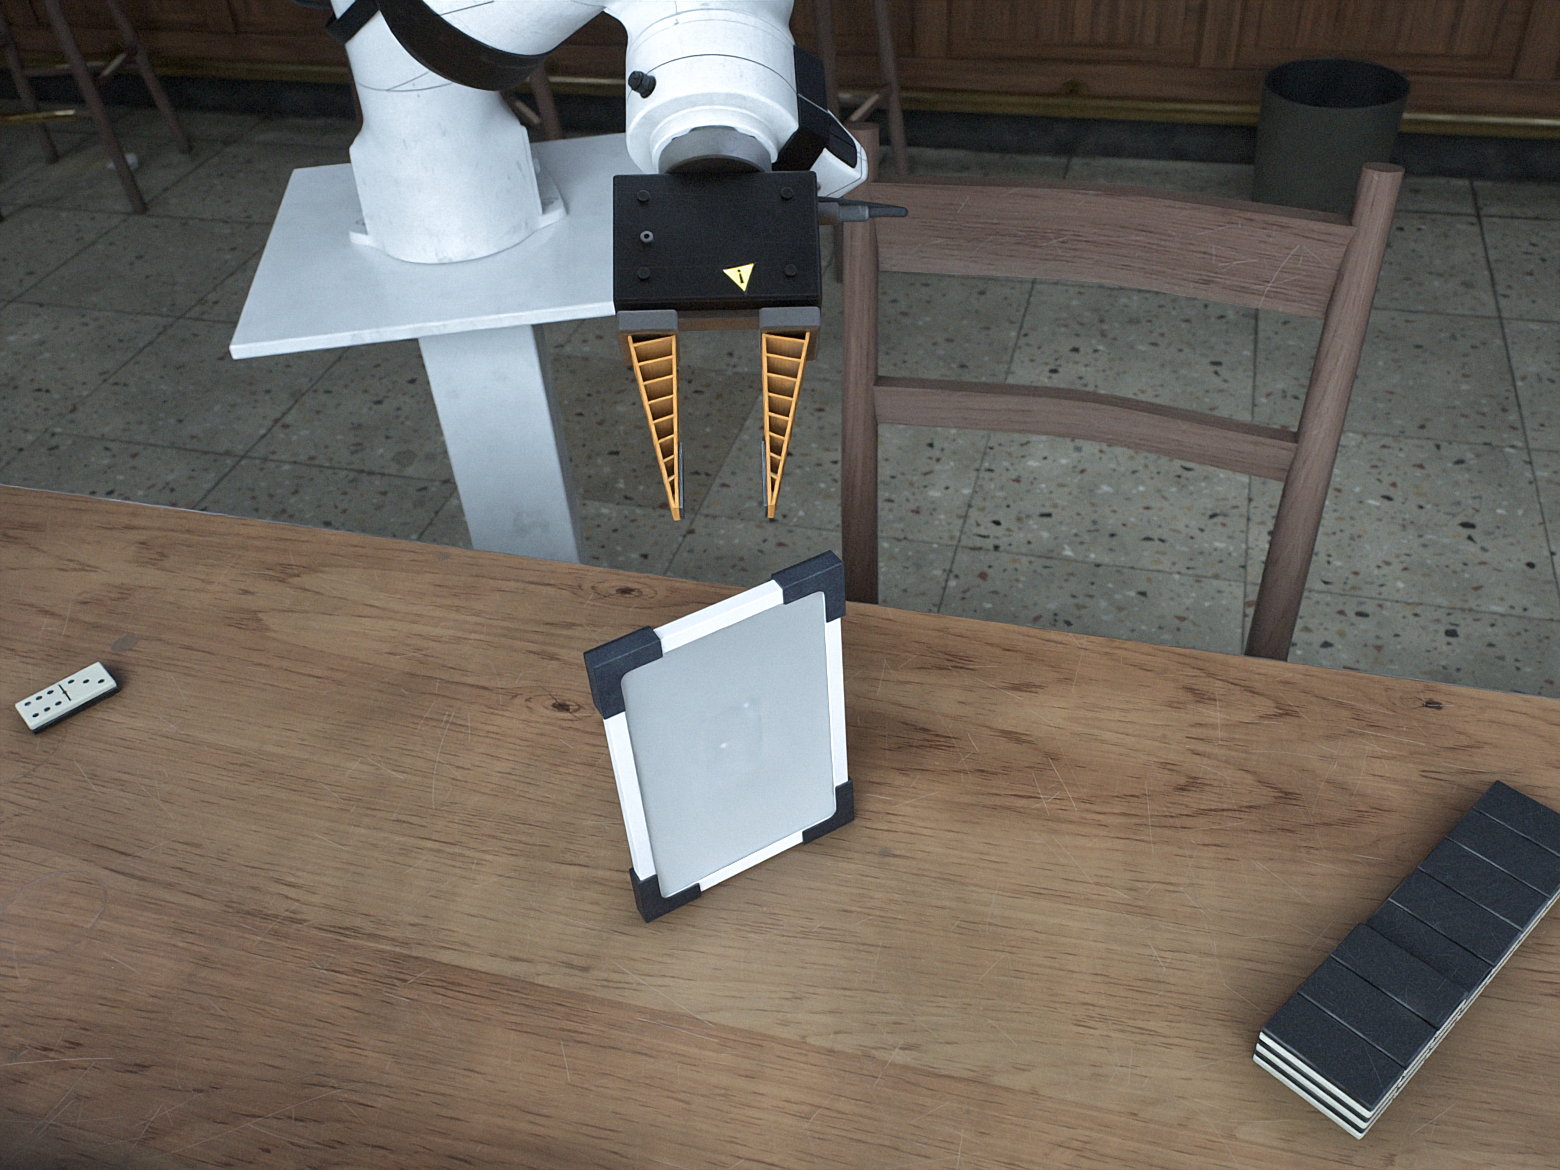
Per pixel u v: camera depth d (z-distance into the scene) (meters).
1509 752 0.672
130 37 3.114
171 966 0.627
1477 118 2.529
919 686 0.733
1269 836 0.643
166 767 0.723
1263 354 2.335
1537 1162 0.519
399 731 0.732
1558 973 0.579
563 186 1.256
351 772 0.712
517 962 0.616
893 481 2.126
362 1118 0.564
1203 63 2.764
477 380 1.249
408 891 0.651
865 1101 0.555
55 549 0.876
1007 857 0.643
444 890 0.650
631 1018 0.591
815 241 0.658
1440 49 2.637
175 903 0.654
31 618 0.824
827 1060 0.570
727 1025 0.585
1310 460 0.984
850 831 0.661
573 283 1.111
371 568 0.840
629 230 0.658
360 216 1.212
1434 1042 0.546
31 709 0.750
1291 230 0.923
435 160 1.109
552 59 3.146
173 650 0.794
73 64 2.875
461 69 0.700
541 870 0.655
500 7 0.664
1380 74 2.485
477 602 0.809
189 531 0.882
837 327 2.494
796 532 2.045
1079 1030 0.573
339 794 0.700
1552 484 2.017
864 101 2.713
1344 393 0.957
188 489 2.232
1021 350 2.394
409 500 2.170
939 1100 0.553
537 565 0.832
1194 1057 0.561
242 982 0.618
